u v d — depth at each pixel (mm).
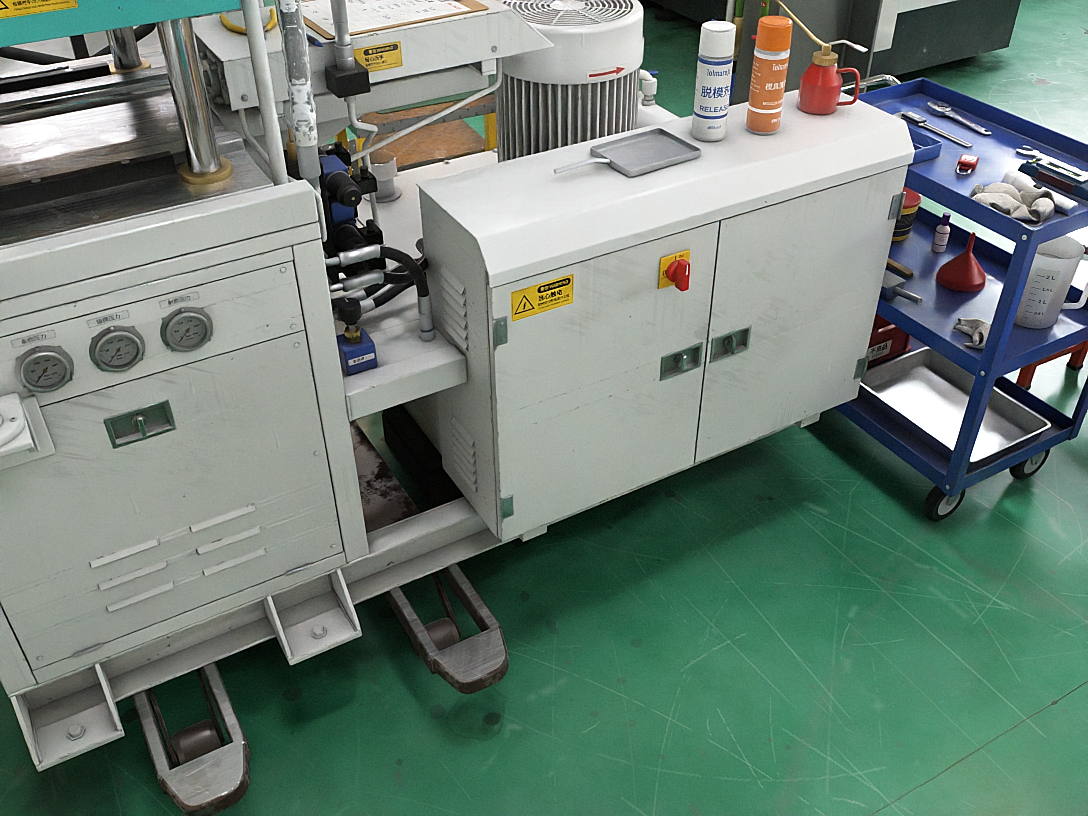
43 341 1513
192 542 1843
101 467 1671
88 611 1809
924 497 2678
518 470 2008
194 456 1750
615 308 1908
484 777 2044
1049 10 5912
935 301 2527
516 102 2201
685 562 2502
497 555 2525
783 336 2203
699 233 1915
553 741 2108
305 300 1697
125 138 1750
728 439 2299
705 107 1976
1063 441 2619
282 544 1952
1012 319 2170
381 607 2396
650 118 2560
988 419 2688
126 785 2036
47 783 2041
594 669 2251
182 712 2171
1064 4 5999
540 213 1781
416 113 2798
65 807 1999
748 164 1934
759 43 1945
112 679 1982
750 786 2023
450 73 1990
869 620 2353
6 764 2076
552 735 2119
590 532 2586
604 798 2005
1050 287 2352
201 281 1587
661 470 2236
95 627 1835
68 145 1729
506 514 2055
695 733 2120
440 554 2239
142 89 1769
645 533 2582
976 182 2297
